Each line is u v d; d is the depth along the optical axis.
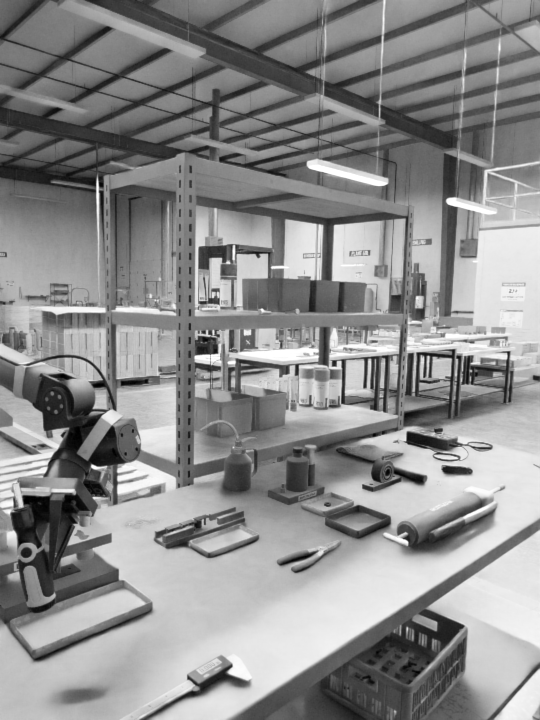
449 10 11.291
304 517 1.351
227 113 18.131
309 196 1.808
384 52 13.380
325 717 1.613
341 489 1.555
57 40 13.142
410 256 2.235
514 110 17.221
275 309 2.061
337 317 1.965
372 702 1.660
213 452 1.720
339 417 2.266
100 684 0.759
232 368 5.280
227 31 12.499
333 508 1.374
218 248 10.066
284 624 0.908
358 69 14.408
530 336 10.310
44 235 27.560
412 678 1.770
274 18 11.866
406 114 17.825
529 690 2.070
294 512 1.381
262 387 2.296
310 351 5.499
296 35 12.321
